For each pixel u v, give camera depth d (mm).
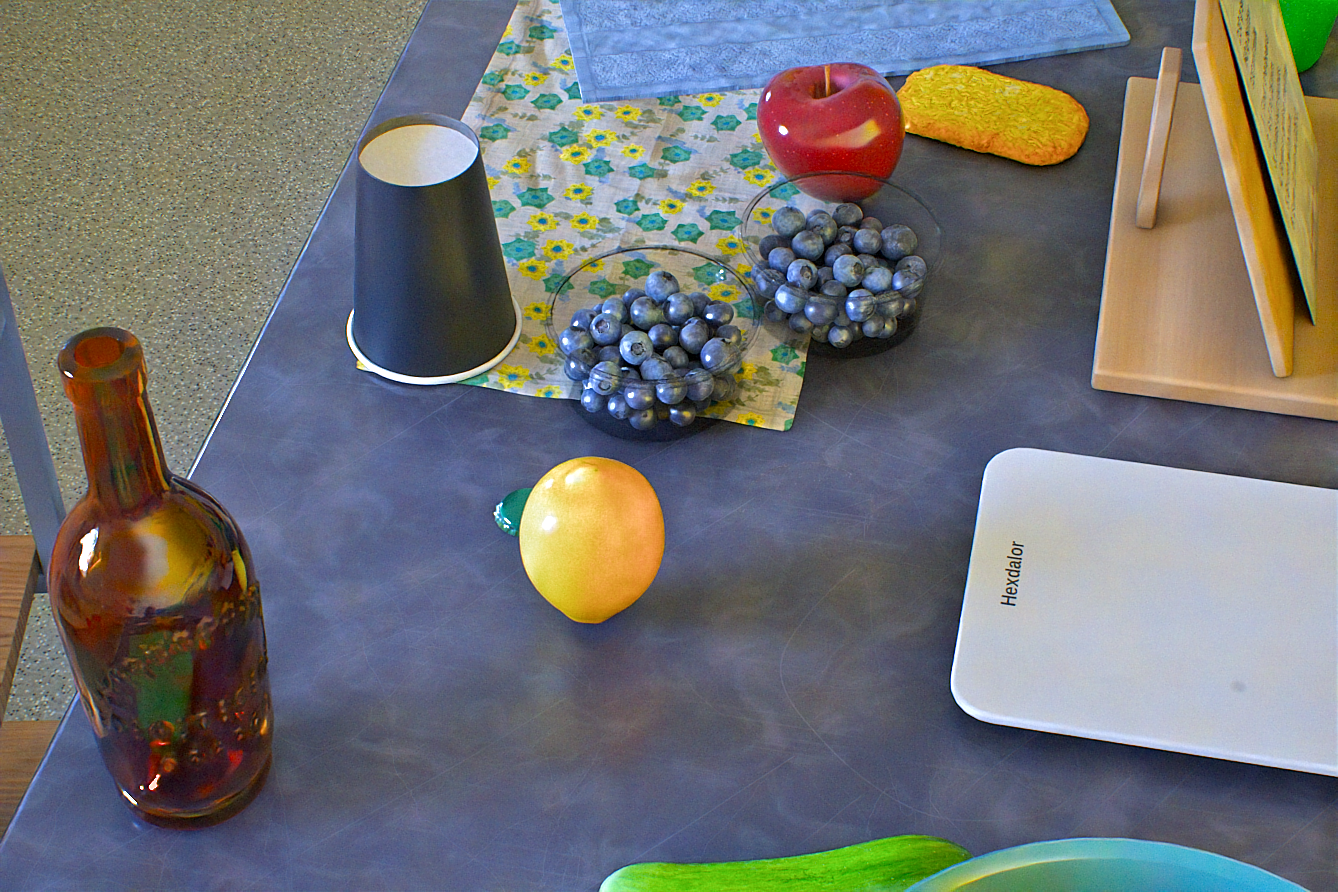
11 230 2887
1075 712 1009
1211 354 1181
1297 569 1068
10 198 2933
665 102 1362
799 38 1402
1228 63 1088
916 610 1076
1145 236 1249
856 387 1186
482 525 1118
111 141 3017
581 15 1422
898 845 938
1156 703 1012
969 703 1013
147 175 2965
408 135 1160
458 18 1429
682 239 1271
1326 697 1014
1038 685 1020
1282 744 995
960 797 999
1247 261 1121
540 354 1204
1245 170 1097
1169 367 1174
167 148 3006
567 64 1391
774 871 933
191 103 3076
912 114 1338
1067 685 1020
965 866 860
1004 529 1088
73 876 973
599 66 1383
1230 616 1048
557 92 1370
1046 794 1000
